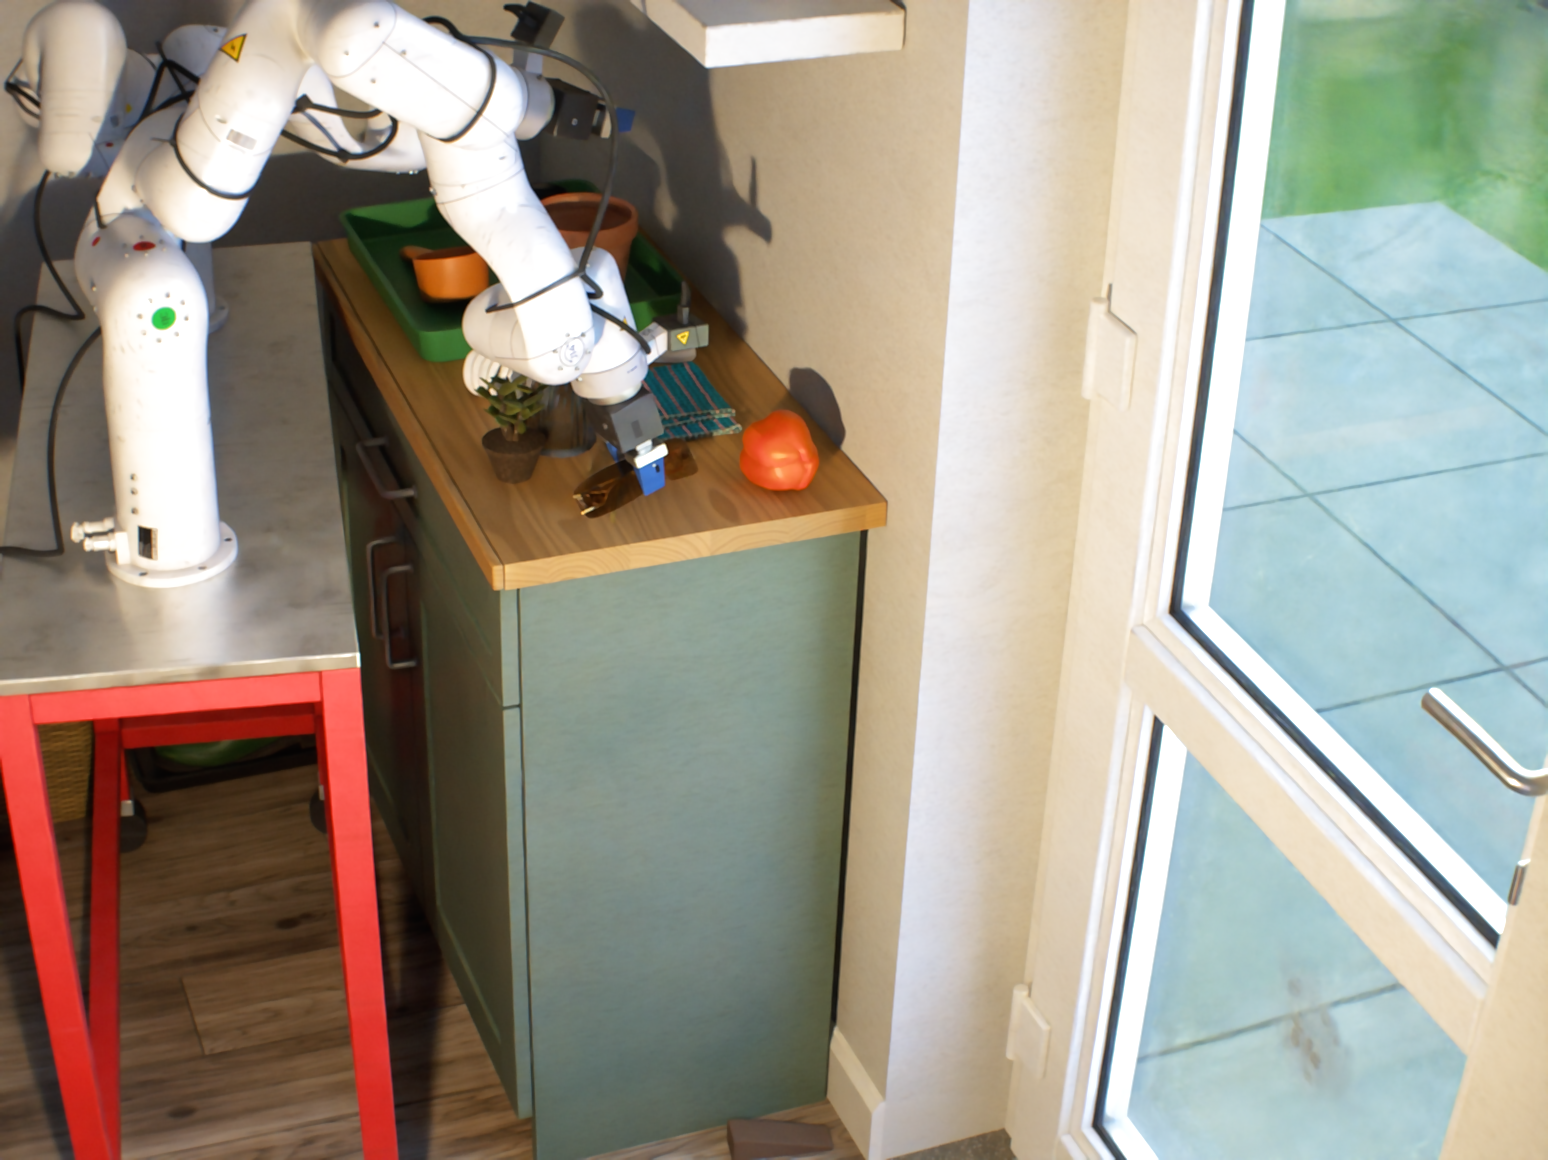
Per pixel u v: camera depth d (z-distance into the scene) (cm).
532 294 217.7
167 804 336.4
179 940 310.9
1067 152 222.3
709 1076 281.1
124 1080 287.2
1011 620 247.7
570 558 236.2
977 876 263.9
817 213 252.0
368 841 222.6
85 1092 231.0
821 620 254.0
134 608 217.1
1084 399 237.2
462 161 214.4
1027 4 213.0
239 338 266.3
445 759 278.9
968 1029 275.7
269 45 204.6
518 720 246.0
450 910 291.9
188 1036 294.9
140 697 209.9
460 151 213.8
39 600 217.6
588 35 315.2
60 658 209.5
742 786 261.1
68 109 223.4
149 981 303.5
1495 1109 162.1
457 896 286.2
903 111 227.8
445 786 281.6
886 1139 280.0
